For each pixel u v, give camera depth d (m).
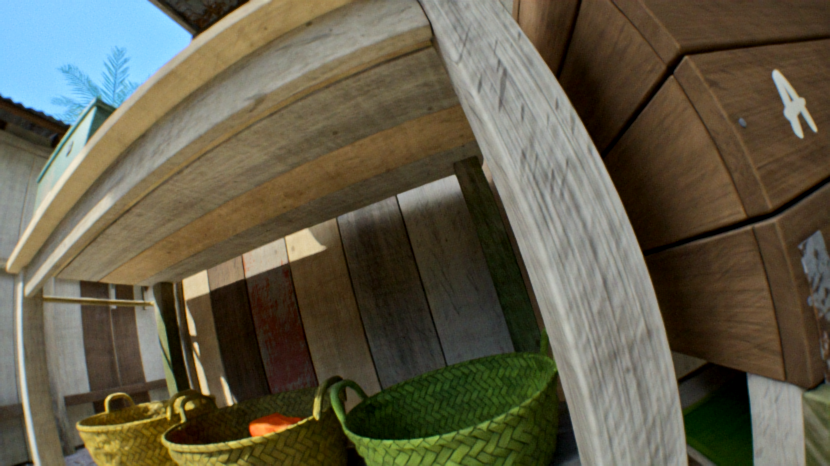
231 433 0.506
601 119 0.272
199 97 0.267
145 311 1.931
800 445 0.080
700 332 0.194
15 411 0.635
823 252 0.087
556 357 0.193
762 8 0.122
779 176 0.105
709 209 0.161
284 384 0.826
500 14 0.197
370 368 0.788
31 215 1.060
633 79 0.196
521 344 0.598
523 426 0.263
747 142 0.114
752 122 0.114
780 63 0.113
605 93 0.245
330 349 0.820
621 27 0.178
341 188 0.667
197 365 0.904
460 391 0.533
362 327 0.817
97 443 0.317
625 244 0.150
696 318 0.198
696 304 0.196
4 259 0.813
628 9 0.159
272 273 0.904
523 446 0.261
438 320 0.780
